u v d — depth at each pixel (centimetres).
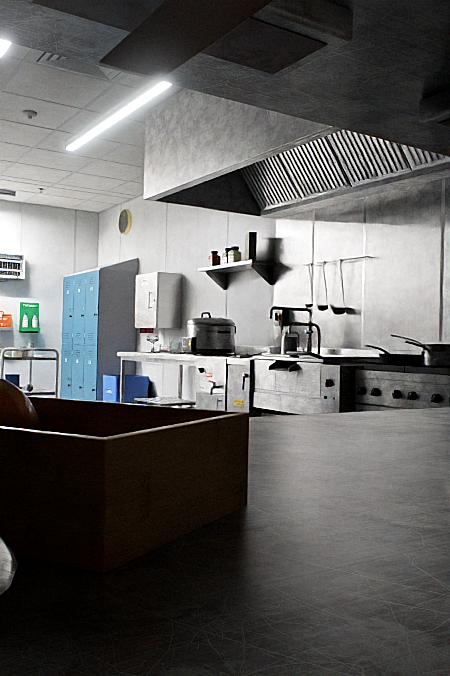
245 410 429.3
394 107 72.2
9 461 32.5
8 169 666.3
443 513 42.0
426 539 36.2
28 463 31.9
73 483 30.6
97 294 749.2
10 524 32.4
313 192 482.5
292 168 482.4
